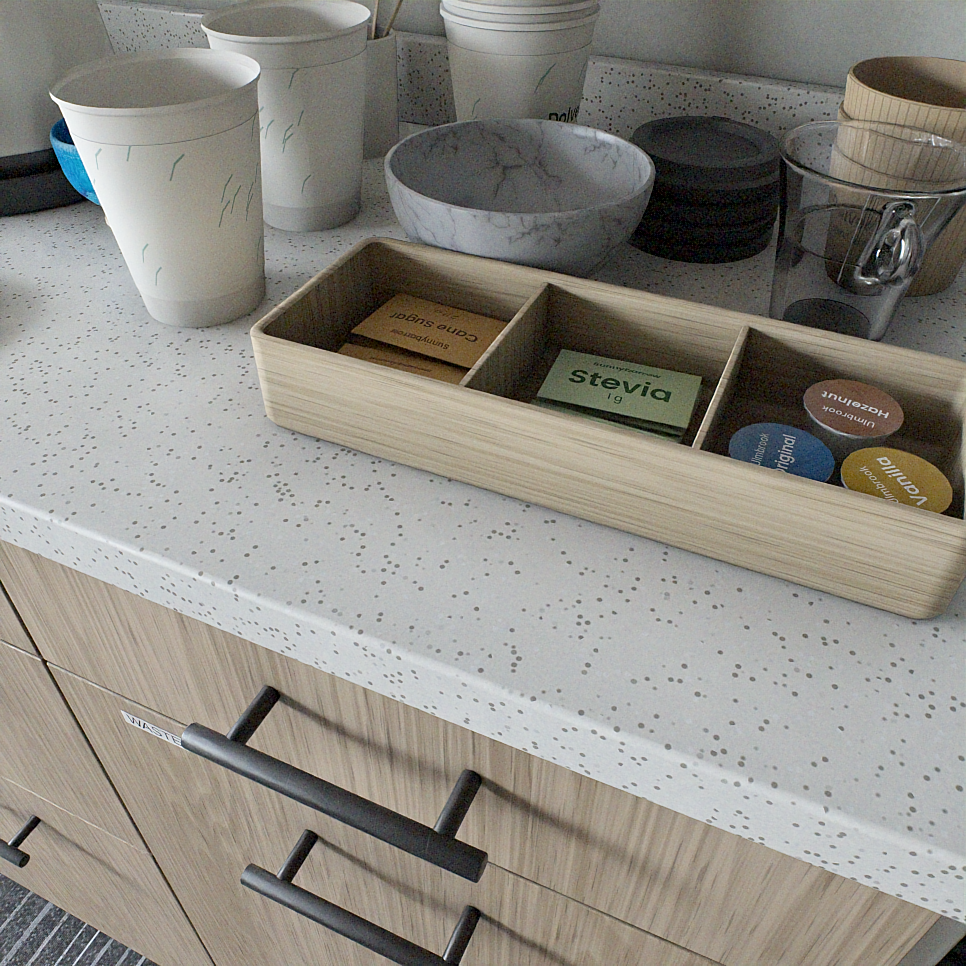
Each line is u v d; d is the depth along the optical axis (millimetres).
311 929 591
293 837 491
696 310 347
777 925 325
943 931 400
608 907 376
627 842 334
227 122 360
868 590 278
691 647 273
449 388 303
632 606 286
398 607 285
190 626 379
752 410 360
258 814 492
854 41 509
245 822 510
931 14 485
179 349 405
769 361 348
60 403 372
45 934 1049
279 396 343
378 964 576
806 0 507
